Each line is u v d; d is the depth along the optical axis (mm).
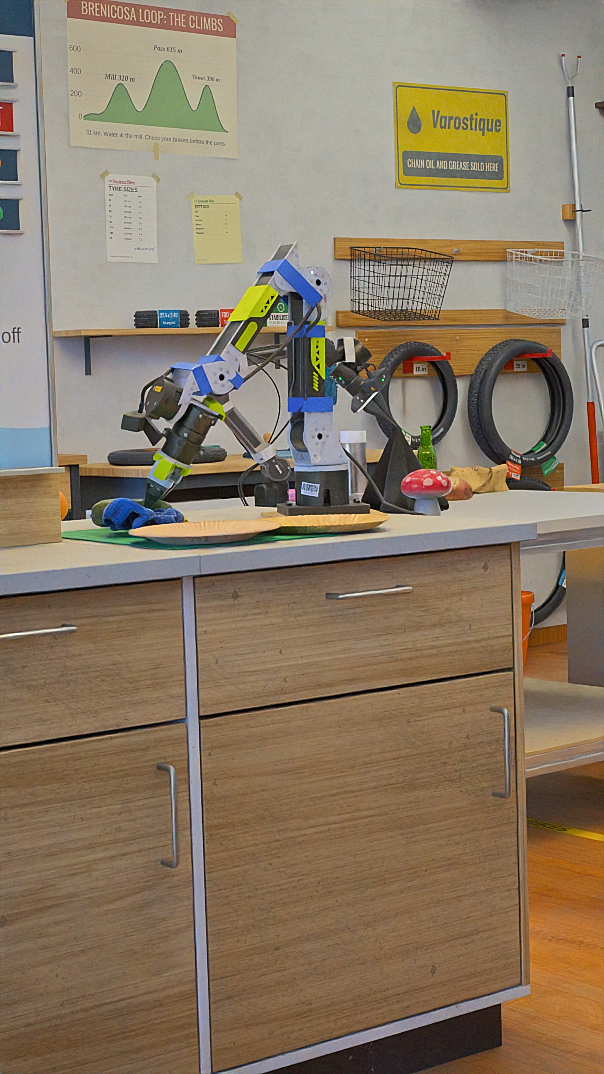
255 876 3021
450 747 3250
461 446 7979
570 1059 3327
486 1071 3283
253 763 3010
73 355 6878
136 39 6977
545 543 4768
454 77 7875
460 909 3279
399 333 7734
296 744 3058
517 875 3354
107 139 6922
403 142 7725
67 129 6826
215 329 7019
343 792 3118
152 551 2969
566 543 4802
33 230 3123
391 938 3191
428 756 3222
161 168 7063
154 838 2907
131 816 2881
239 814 2998
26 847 2778
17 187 3103
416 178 7773
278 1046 3062
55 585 2751
